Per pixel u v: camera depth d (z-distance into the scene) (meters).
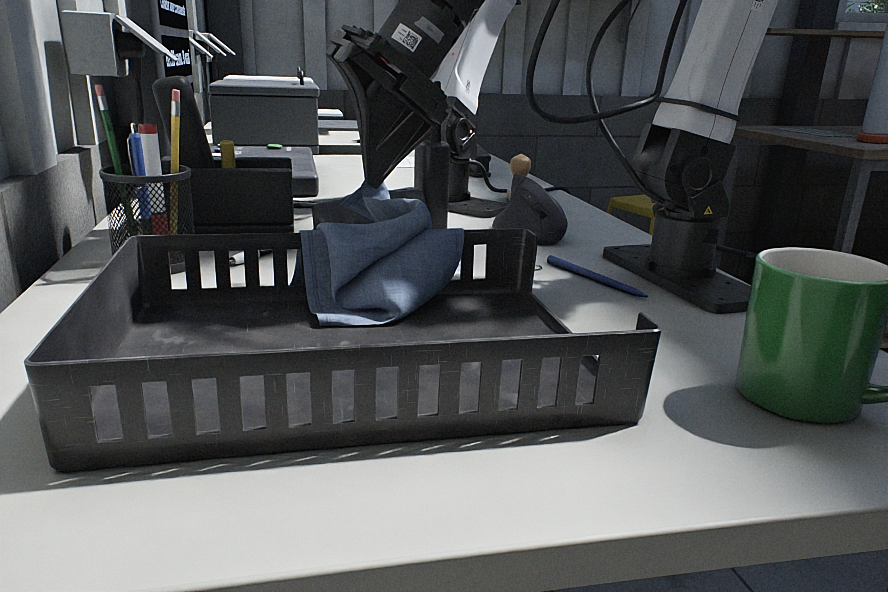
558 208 0.837
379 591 0.312
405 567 0.311
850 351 0.420
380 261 0.591
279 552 0.313
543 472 0.379
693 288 0.665
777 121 2.980
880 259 3.339
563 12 2.673
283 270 0.605
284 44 2.504
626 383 0.418
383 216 0.637
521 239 0.643
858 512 0.360
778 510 0.355
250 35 2.452
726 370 0.514
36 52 0.751
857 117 3.063
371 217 0.695
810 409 0.436
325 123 1.589
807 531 0.356
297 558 0.309
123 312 0.523
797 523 0.353
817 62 2.830
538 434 0.417
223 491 0.354
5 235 0.649
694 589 1.590
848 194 2.210
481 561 0.319
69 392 0.348
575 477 0.376
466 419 0.403
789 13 2.865
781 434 0.428
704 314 0.627
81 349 0.422
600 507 0.351
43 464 0.373
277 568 0.303
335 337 0.539
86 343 0.432
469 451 0.397
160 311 0.580
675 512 0.350
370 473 0.373
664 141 0.676
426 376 0.478
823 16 2.771
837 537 0.362
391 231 0.592
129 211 0.703
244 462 0.379
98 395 0.437
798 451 0.410
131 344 0.514
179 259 0.726
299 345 0.522
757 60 2.903
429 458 0.389
